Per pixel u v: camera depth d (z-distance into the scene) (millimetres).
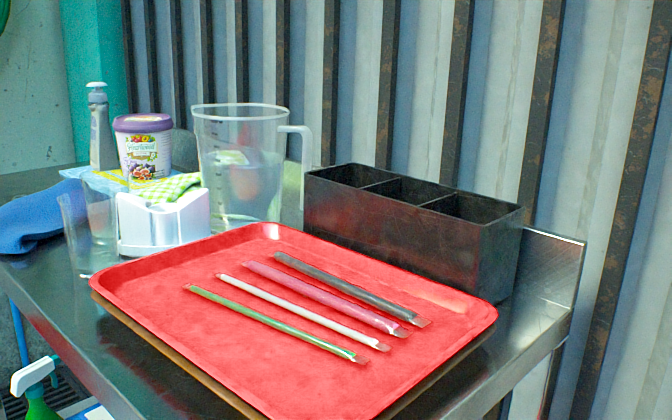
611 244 617
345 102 909
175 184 947
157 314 538
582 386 678
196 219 714
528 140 663
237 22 1016
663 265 618
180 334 505
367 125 898
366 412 382
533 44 646
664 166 596
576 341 687
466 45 697
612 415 700
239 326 521
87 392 1644
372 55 824
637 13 557
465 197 657
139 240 702
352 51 882
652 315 638
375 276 626
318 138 948
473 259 554
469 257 557
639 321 651
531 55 651
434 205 629
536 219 706
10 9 1447
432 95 790
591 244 648
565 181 682
